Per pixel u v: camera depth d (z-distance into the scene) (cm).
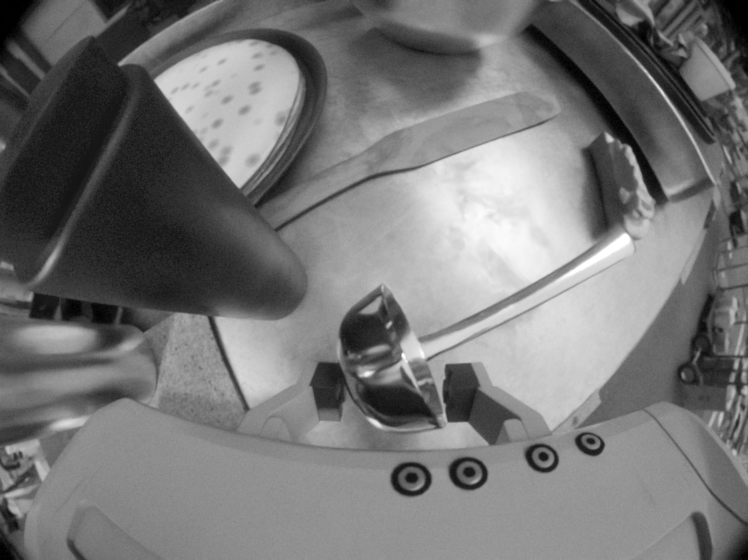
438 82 21.4
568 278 12.0
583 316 19.2
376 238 18.9
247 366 17.3
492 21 13.7
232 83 18.2
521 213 19.9
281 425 6.7
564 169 21.0
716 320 101.0
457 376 8.8
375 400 7.1
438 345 12.4
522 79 22.6
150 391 15.3
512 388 18.1
